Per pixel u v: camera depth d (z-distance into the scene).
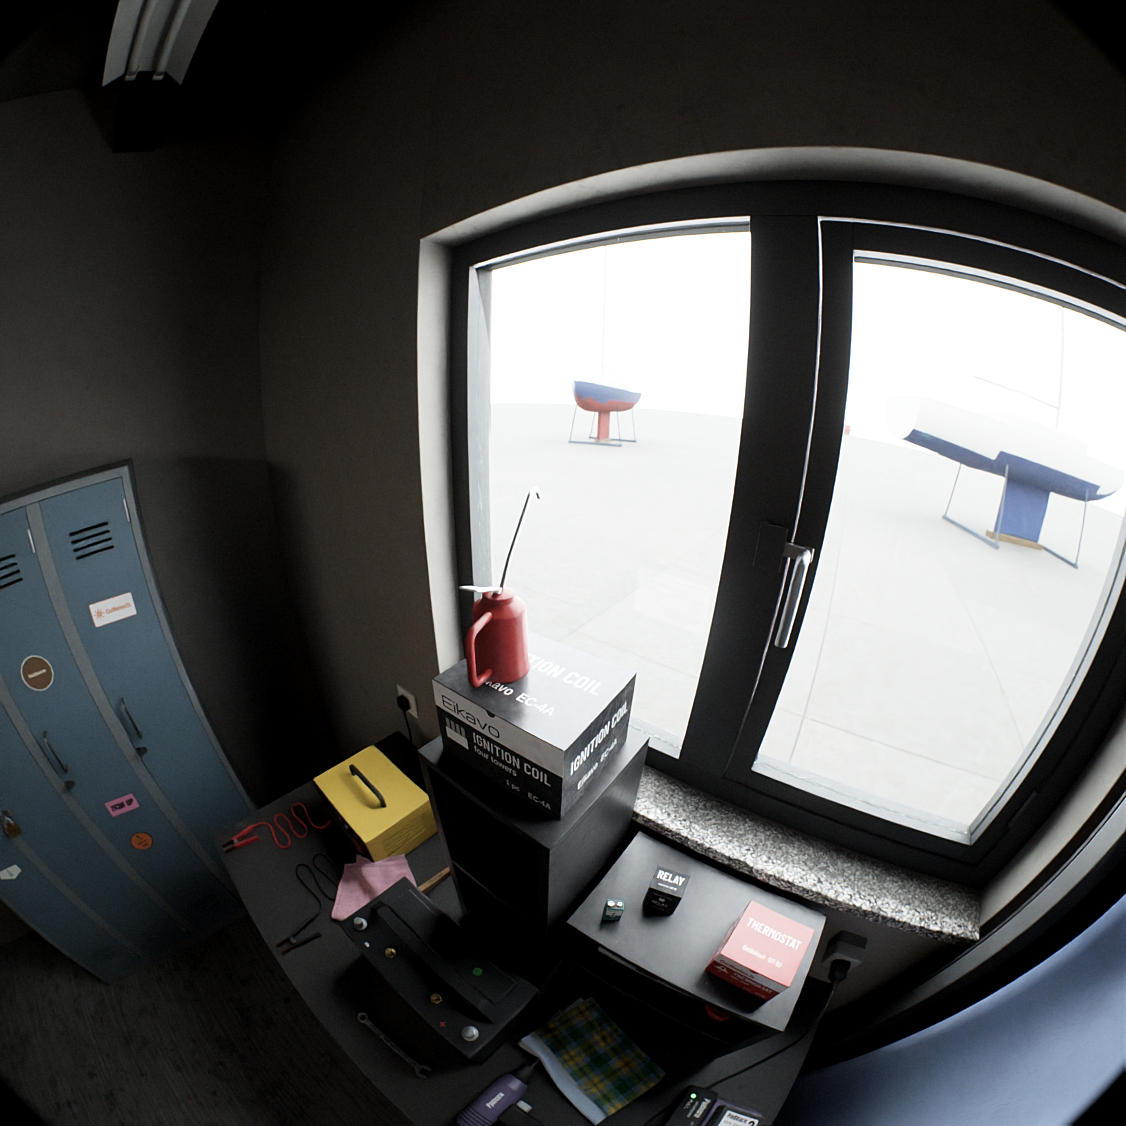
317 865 0.815
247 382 1.314
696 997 0.389
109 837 0.744
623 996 0.586
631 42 0.299
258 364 1.325
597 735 0.481
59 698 0.644
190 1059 0.485
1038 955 0.186
